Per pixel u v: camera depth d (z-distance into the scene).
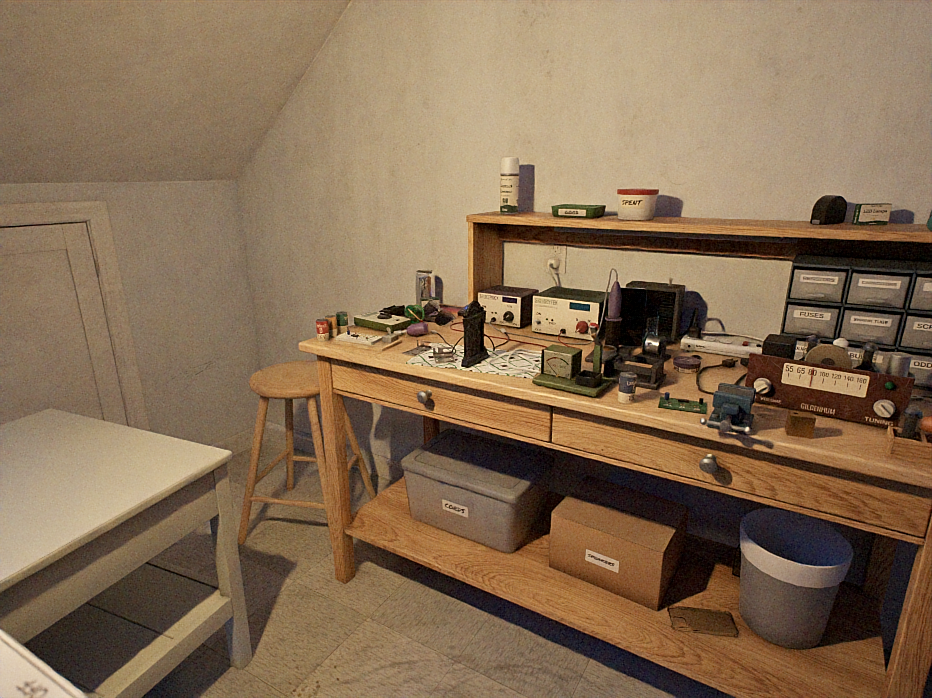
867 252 1.392
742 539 1.395
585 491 1.679
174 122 1.993
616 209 1.697
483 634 1.664
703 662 1.329
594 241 1.719
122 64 1.683
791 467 1.075
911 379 1.046
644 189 1.520
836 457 0.997
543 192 1.798
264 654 1.606
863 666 1.328
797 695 1.254
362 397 1.609
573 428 1.287
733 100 1.479
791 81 1.410
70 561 1.098
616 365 1.312
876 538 1.491
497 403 1.376
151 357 2.295
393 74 1.962
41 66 1.555
